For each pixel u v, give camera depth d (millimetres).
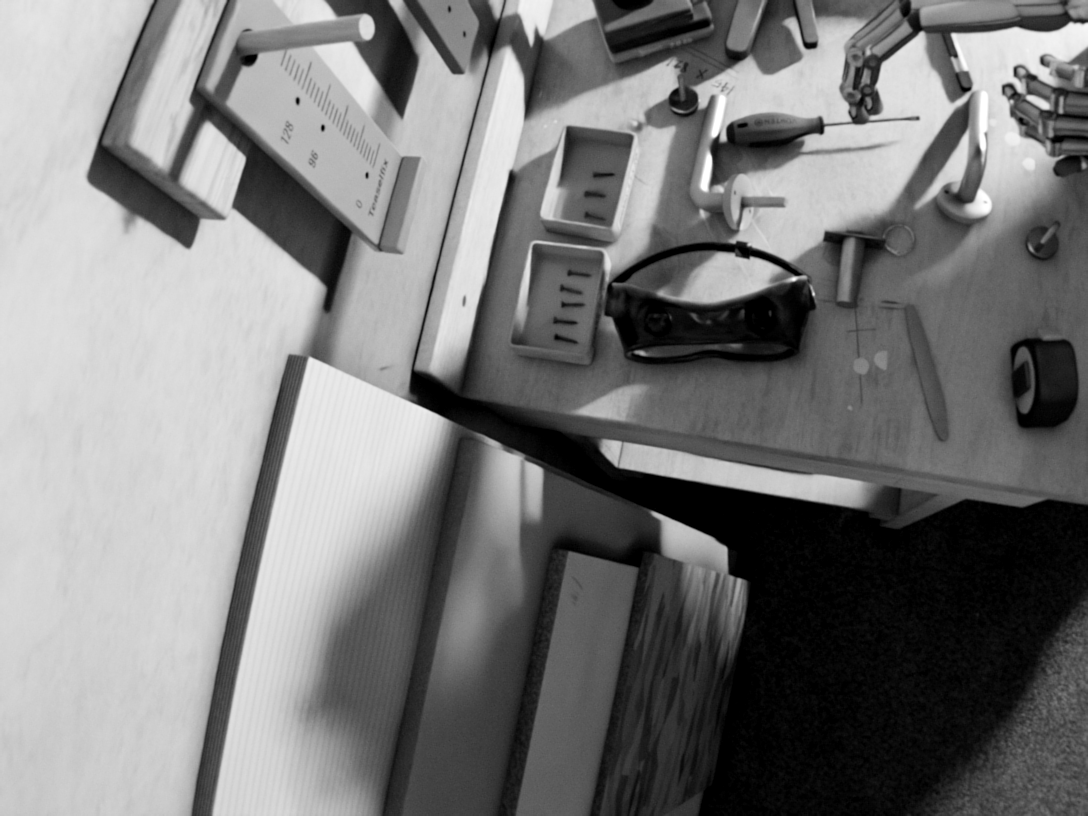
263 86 438
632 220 853
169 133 388
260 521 545
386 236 593
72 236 365
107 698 429
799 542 1617
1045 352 678
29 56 317
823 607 1583
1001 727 1467
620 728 1043
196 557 498
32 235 341
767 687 1573
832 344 788
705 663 1379
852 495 1424
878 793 1490
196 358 472
